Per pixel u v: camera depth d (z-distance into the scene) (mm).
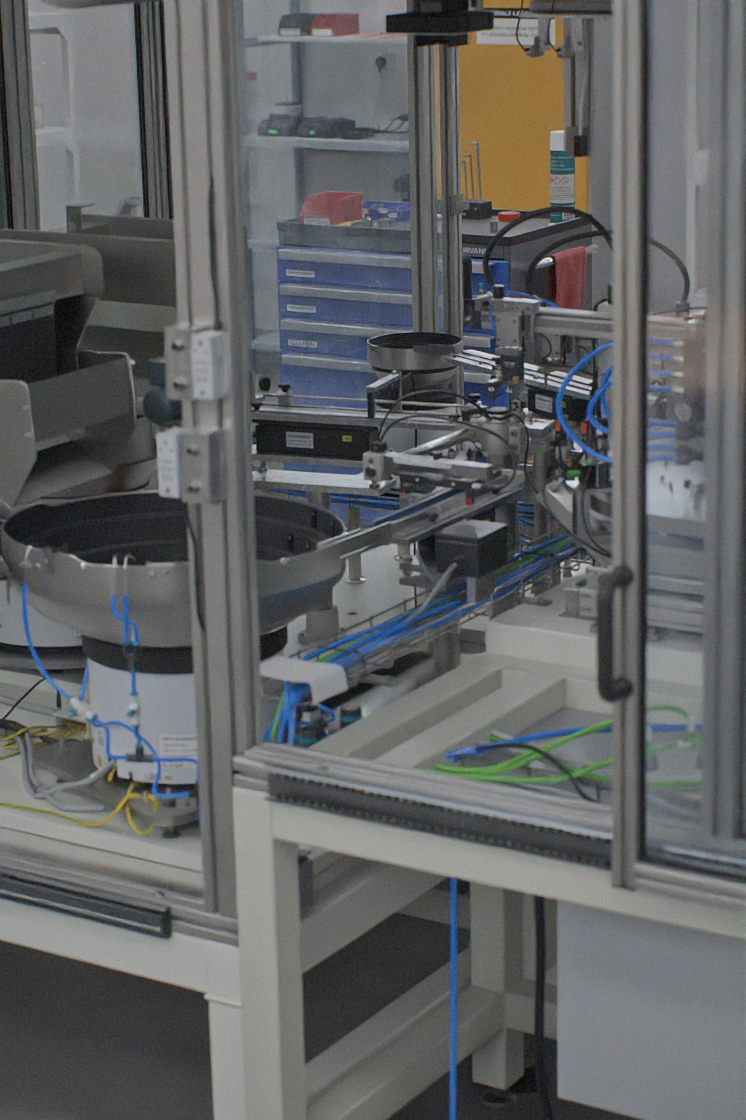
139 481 4277
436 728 3440
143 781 3700
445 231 5024
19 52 4851
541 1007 3500
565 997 3387
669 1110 3341
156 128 5254
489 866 3058
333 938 3515
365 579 4879
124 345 3967
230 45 3055
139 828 3647
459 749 3400
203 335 3094
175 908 3399
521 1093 3944
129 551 3874
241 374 3161
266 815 3224
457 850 3078
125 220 4100
